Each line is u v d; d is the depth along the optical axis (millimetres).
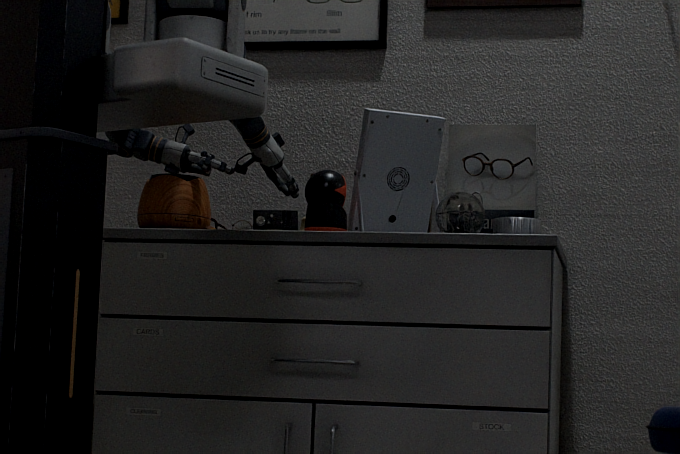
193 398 3049
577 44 3437
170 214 3137
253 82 2491
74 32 2387
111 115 2607
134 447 3061
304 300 3025
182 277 3085
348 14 3552
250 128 3052
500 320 2937
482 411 2923
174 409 3054
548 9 3461
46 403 2276
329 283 2980
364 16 3543
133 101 2468
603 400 3326
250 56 3600
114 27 3683
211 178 3582
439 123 3203
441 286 2970
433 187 3232
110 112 2578
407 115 3174
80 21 2400
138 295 3100
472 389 2932
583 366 3344
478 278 2957
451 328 2956
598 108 3409
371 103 3522
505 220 3062
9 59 2391
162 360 3072
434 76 3498
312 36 3564
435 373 2951
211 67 2394
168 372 3066
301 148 3544
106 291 3116
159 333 3080
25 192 2302
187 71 2343
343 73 3546
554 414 3079
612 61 3415
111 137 3120
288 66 3576
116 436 3072
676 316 3315
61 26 2369
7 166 2331
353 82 3538
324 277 3022
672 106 3374
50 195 2310
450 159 3373
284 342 3023
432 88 3496
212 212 3571
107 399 3086
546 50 3450
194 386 3051
